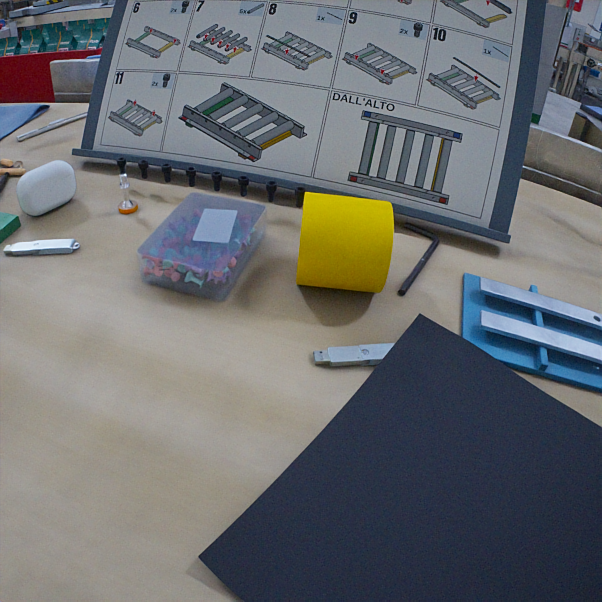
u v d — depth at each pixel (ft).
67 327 0.964
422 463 0.780
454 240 1.303
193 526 0.681
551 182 1.811
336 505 0.717
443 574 0.634
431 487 0.746
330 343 0.980
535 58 1.113
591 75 19.092
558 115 2.656
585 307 1.133
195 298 1.054
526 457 0.790
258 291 1.084
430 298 1.106
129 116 1.456
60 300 1.024
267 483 0.745
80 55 2.930
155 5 1.339
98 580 0.598
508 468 0.773
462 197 1.275
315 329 1.006
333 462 0.775
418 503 0.724
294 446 0.799
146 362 0.911
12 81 3.236
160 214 1.303
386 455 0.789
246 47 1.313
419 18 1.170
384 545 0.670
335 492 0.734
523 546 0.662
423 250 1.251
